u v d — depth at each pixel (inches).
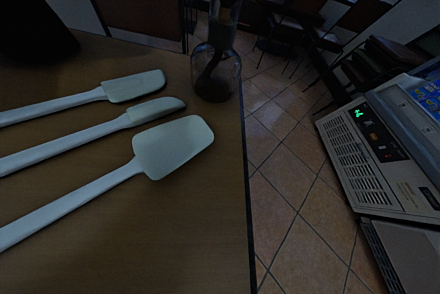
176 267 3.57
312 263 27.39
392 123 27.87
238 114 6.98
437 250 21.19
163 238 3.81
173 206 4.26
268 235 28.30
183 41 18.34
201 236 4.02
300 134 46.15
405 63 32.68
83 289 3.06
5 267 2.99
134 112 5.15
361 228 33.44
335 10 69.47
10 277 2.93
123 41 8.09
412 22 41.51
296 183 36.06
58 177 4.02
